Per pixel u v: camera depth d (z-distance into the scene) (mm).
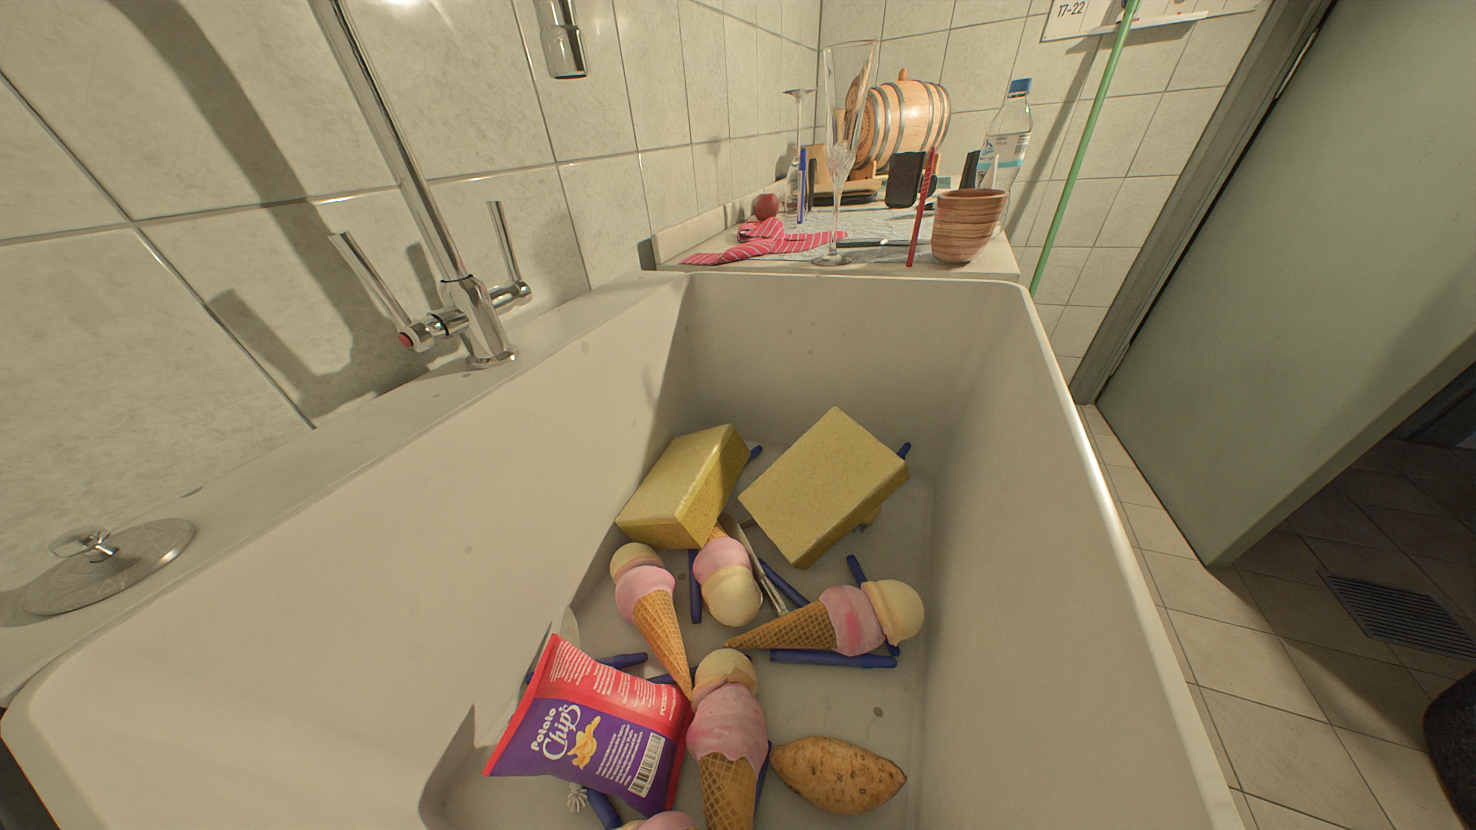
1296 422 929
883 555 569
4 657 198
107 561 232
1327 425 868
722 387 752
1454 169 733
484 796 392
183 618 227
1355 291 855
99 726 195
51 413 248
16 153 224
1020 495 318
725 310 663
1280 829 712
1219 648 946
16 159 224
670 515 500
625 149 650
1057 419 290
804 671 457
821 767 351
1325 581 1046
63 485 257
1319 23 3003
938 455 649
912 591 443
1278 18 1017
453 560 366
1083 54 1182
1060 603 226
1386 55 864
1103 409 1654
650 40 652
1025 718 230
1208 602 1031
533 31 475
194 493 291
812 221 946
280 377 338
